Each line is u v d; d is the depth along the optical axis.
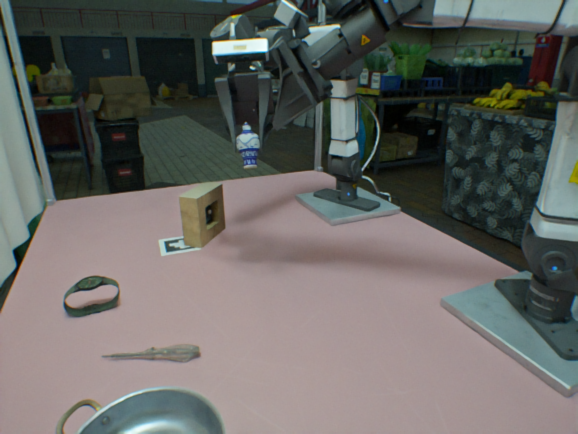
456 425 0.438
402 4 0.482
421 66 4.247
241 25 0.664
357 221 1.014
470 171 2.960
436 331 0.595
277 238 0.915
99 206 1.119
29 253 0.839
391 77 4.086
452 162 3.117
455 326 0.606
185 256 0.828
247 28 0.678
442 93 4.459
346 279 0.741
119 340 0.575
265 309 0.650
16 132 0.971
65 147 4.987
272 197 1.195
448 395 0.479
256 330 0.598
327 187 1.292
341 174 1.049
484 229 2.925
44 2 17.593
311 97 0.547
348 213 1.020
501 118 2.649
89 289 0.609
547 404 0.463
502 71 5.043
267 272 0.766
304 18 0.565
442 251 0.851
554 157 0.508
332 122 0.994
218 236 0.925
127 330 0.597
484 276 0.750
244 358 0.541
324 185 1.314
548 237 0.527
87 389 0.486
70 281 0.731
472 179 2.954
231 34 0.625
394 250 0.856
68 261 0.805
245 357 0.543
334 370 0.520
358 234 0.936
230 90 0.668
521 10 0.454
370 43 0.531
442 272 0.765
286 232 0.947
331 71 0.558
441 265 0.792
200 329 0.600
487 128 2.771
